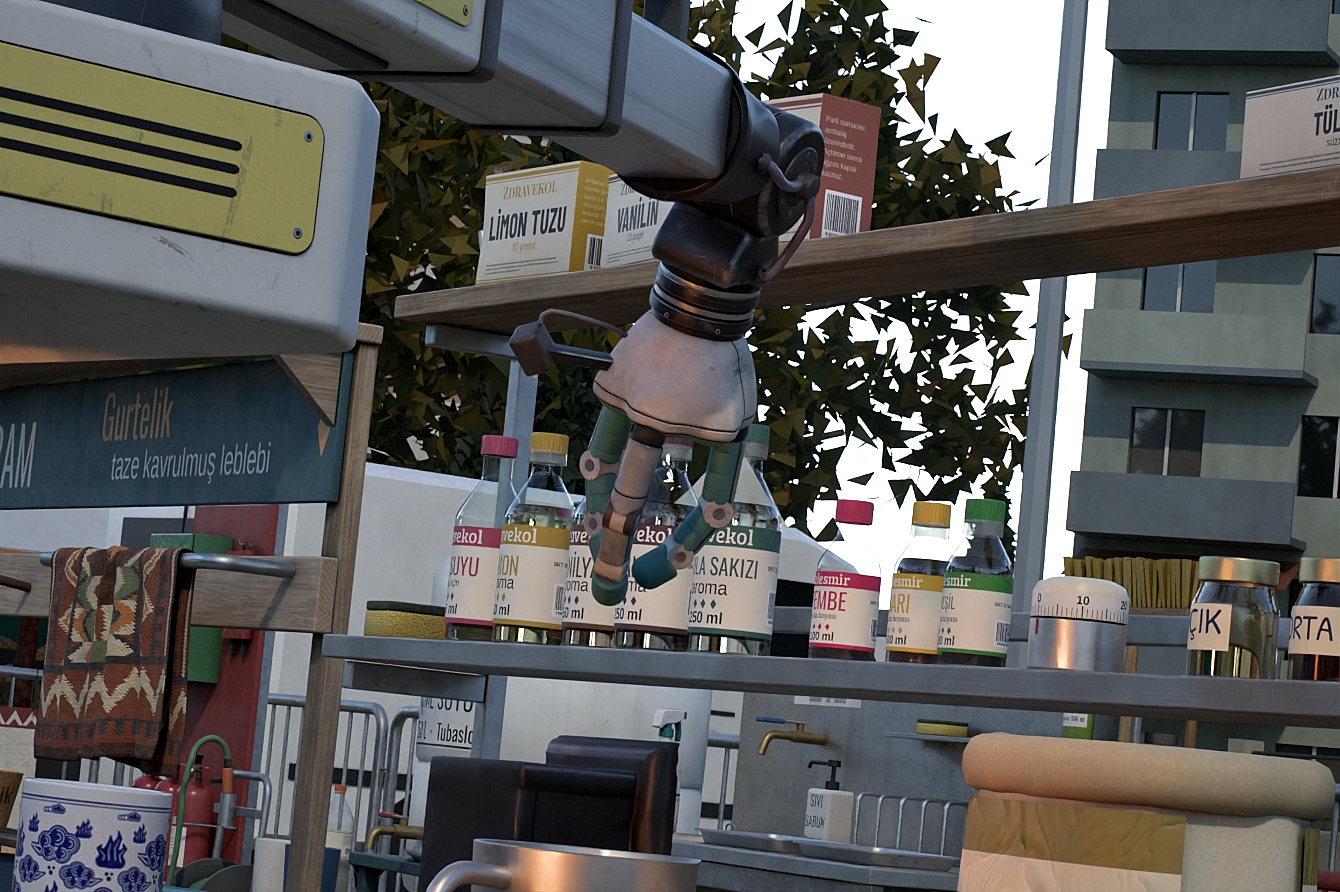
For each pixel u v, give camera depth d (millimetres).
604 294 2742
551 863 1799
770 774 7649
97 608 3614
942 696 2208
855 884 6325
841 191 2568
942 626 2298
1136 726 6577
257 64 1179
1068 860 1685
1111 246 2248
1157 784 1652
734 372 1953
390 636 2935
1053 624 2168
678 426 1938
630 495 1945
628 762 2163
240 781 9733
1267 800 1656
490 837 2102
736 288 1937
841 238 2443
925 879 6315
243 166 1172
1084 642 2160
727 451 1989
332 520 3443
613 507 1949
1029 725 6864
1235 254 2227
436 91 1614
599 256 2850
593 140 1748
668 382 1936
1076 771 1686
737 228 1923
